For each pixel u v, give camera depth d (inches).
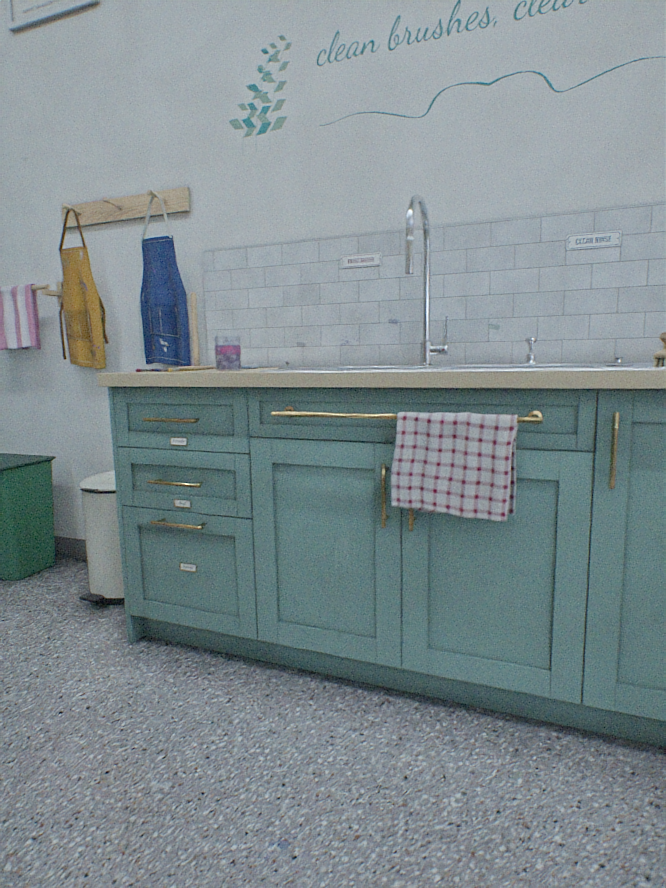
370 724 58.00
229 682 65.97
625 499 49.84
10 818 46.96
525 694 58.33
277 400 61.66
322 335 81.81
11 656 72.73
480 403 53.41
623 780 49.80
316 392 59.73
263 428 62.85
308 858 42.69
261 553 65.41
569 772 50.87
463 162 71.37
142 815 47.01
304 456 61.41
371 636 61.88
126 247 93.08
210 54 82.33
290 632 65.51
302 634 64.92
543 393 51.14
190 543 69.58
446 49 70.18
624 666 52.26
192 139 85.50
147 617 73.72
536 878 40.71
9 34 95.79
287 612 65.62
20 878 41.50
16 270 103.17
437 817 46.22
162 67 85.63
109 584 87.09
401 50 72.22
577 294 68.37
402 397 56.23
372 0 72.66
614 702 52.78
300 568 64.06
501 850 43.05
